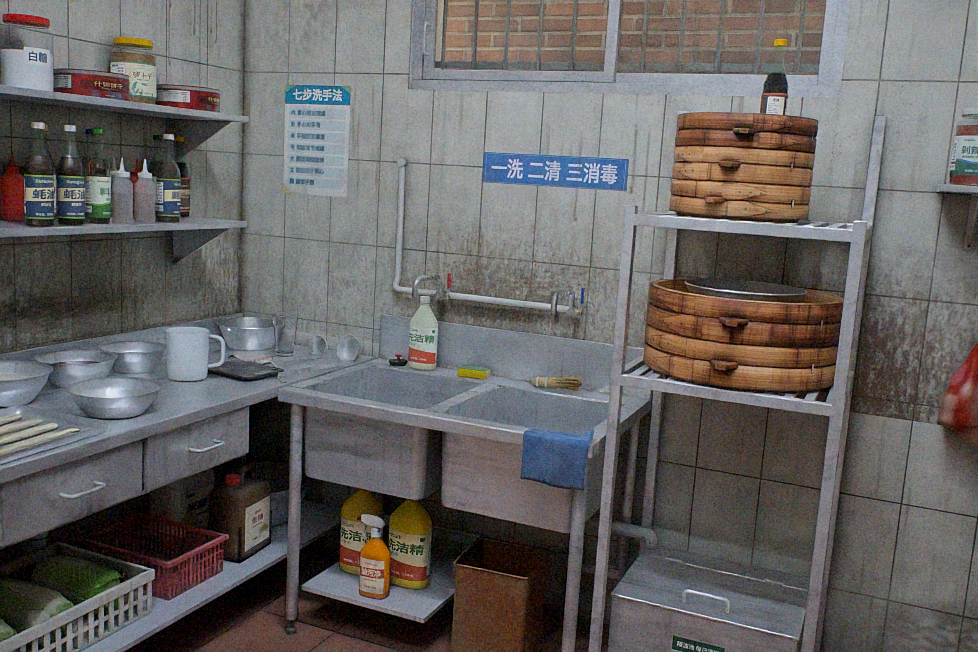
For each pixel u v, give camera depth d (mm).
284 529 3247
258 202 3491
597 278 2989
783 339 2271
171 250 3211
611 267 2965
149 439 2370
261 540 3044
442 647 2910
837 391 2208
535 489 2546
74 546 2697
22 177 2559
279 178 3440
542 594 2845
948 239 2565
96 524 3045
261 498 3017
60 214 2499
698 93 2813
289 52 3355
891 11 2553
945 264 2575
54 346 2784
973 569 2642
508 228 3093
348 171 3316
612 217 2944
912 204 2590
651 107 2851
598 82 2961
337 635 2945
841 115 2636
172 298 3244
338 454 2799
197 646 2828
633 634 2583
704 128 2316
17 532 2032
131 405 2352
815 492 2793
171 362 2799
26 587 2398
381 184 3268
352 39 3244
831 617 2820
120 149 2950
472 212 3139
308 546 3592
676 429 2944
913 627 2727
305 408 2830
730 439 2878
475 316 3180
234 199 3482
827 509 2251
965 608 2663
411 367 3192
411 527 2917
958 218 2548
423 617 2772
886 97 2584
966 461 2615
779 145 2262
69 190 2488
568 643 2537
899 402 2665
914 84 2552
